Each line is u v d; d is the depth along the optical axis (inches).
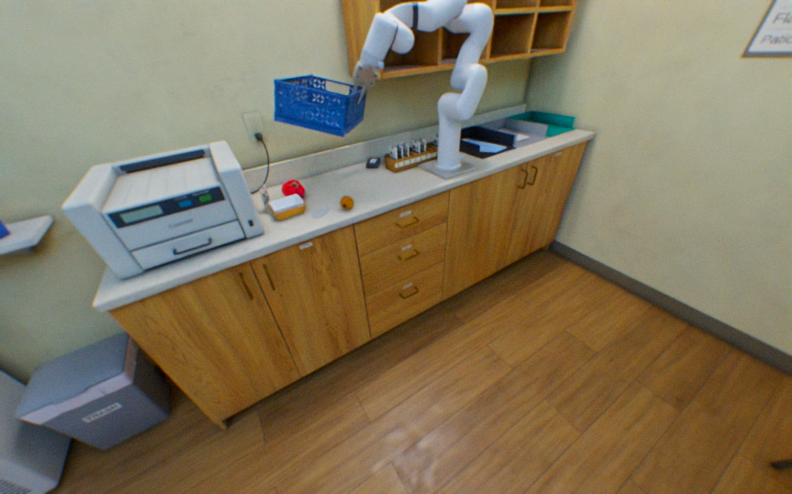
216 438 52.09
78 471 49.35
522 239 75.62
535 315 69.38
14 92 34.23
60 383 43.43
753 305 55.12
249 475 47.23
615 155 65.63
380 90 57.07
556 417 51.10
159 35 38.06
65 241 43.29
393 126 62.41
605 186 69.64
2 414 43.29
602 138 66.62
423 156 56.29
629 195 66.06
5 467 41.34
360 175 55.16
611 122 64.06
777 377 54.06
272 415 54.68
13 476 42.47
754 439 46.55
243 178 35.07
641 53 55.99
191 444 51.56
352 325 56.48
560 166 67.82
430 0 38.00
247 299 41.35
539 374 57.60
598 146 67.89
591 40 61.93
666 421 49.45
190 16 38.68
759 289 53.69
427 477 45.43
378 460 47.70
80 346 51.39
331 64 50.31
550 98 73.25
